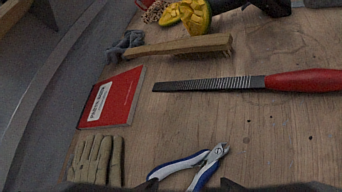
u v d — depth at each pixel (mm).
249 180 158
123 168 268
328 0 182
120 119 320
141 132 289
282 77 171
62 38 432
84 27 493
